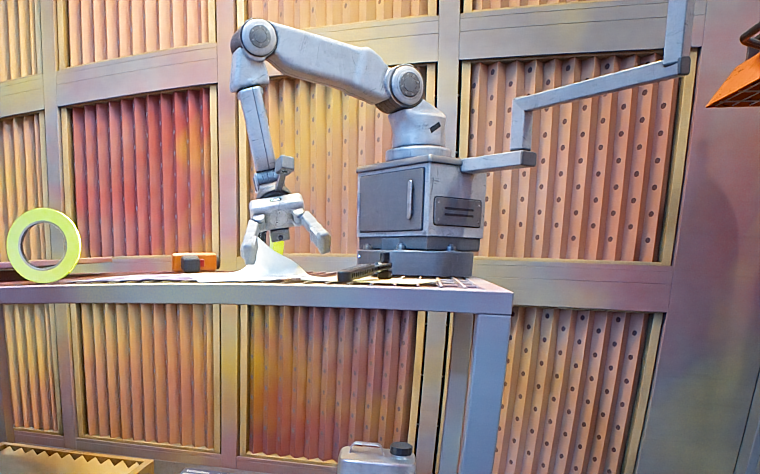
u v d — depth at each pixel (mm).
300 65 951
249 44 915
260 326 1659
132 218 1723
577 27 1133
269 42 919
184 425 1829
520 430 1433
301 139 1460
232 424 1741
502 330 671
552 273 1295
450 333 1439
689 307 1191
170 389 1812
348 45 960
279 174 903
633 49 1102
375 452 1255
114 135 1665
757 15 995
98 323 1859
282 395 1670
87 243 1811
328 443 1667
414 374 1504
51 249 1824
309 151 1481
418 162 984
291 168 880
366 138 1397
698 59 1067
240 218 1576
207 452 1810
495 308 668
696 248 1155
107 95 1613
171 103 1588
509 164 904
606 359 1327
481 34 1214
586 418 1367
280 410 1694
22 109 1731
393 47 1296
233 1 1409
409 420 1570
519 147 888
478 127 1288
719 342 1182
